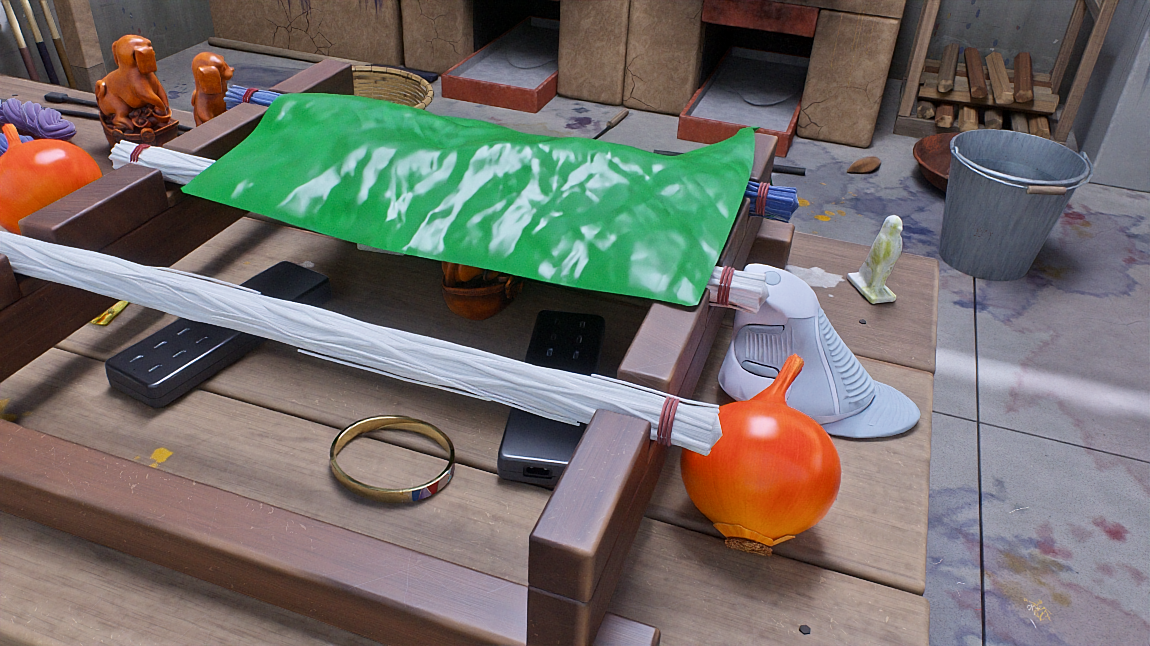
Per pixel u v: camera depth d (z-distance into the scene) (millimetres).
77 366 525
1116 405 1791
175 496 404
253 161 529
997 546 1468
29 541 418
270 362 536
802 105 2795
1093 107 2801
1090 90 2892
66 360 530
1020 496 1566
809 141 2834
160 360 504
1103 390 1830
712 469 404
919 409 528
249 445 477
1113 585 1412
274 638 381
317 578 371
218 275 613
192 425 488
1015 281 2174
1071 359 1915
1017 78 2881
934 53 3274
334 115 559
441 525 437
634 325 586
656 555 428
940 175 2462
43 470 413
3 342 457
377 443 483
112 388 511
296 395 512
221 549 383
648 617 399
